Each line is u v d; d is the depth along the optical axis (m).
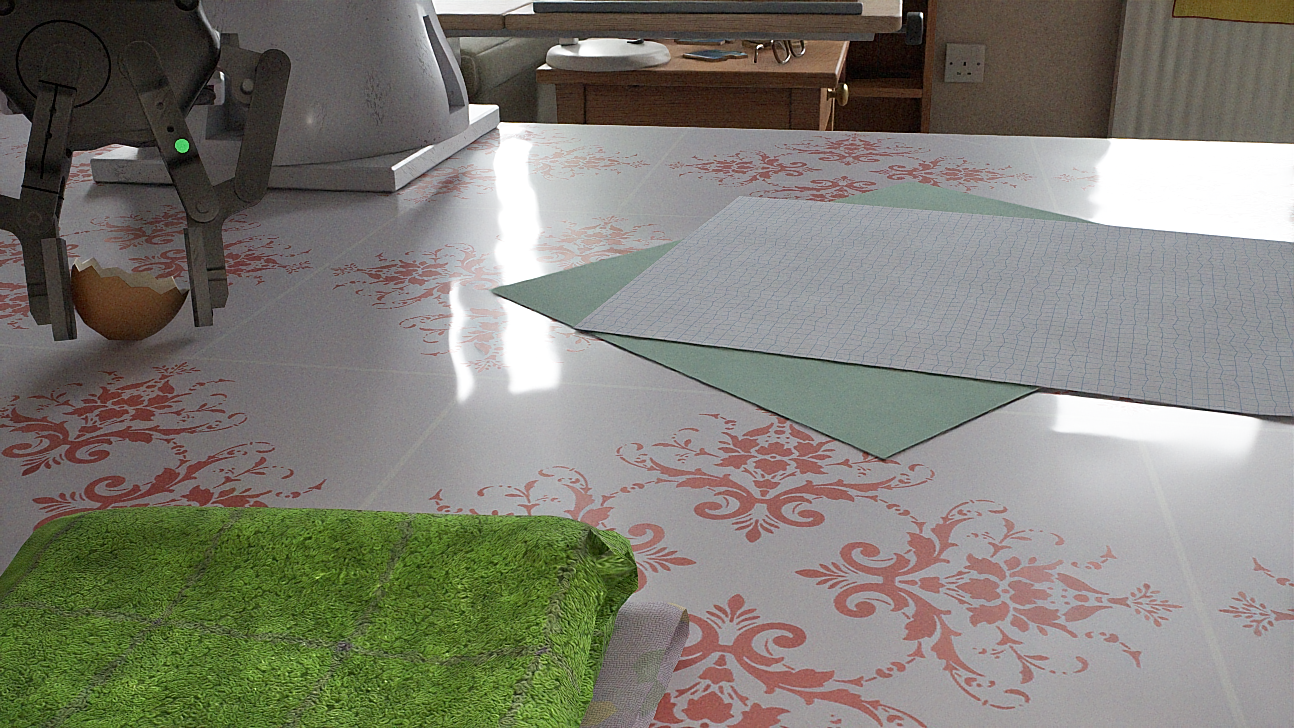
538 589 0.263
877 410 0.413
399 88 0.719
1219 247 0.573
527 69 2.108
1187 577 0.316
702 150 0.783
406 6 0.730
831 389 0.430
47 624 0.271
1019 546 0.332
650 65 1.751
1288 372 0.435
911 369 0.443
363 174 0.693
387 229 0.627
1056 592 0.311
